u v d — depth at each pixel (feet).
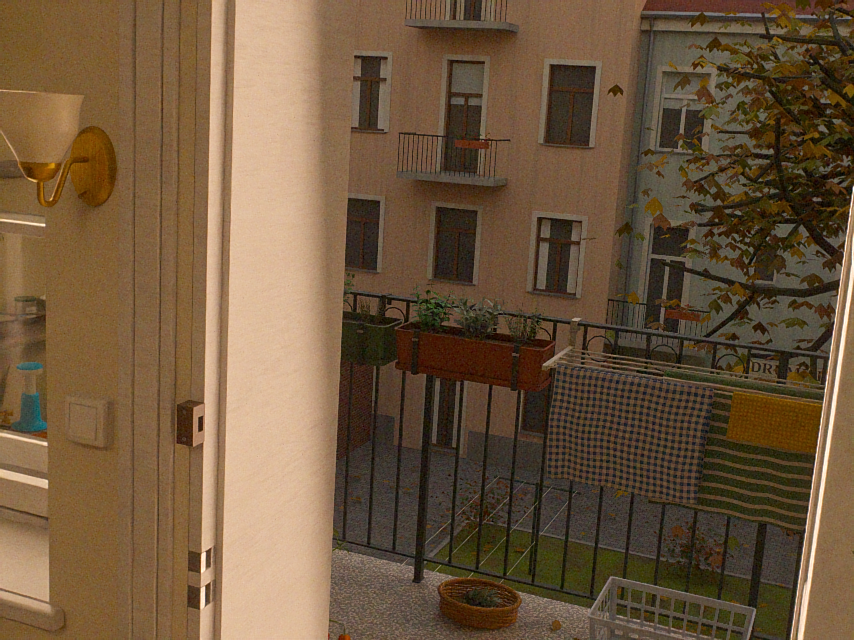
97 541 6.147
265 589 6.521
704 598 11.875
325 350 6.848
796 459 10.740
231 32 5.441
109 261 5.790
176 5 5.327
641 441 10.870
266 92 5.787
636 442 10.893
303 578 6.986
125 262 5.644
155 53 5.390
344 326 12.594
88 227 5.808
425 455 13.133
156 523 5.890
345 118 6.683
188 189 5.519
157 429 5.782
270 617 6.629
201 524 5.838
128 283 5.659
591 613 11.379
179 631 6.019
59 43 5.685
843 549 1.365
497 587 12.940
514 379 11.834
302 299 6.472
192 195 5.515
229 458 5.929
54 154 5.266
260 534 6.372
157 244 5.578
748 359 11.470
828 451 1.410
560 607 13.006
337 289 6.892
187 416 5.622
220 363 5.796
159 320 5.670
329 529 7.257
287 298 6.299
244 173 5.689
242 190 5.693
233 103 5.508
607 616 12.848
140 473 5.864
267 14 5.694
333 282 6.826
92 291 5.868
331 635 11.990
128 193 5.565
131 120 5.491
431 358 12.245
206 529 5.885
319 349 6.768
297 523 6.802
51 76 5.740
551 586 12.817
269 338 6.165
